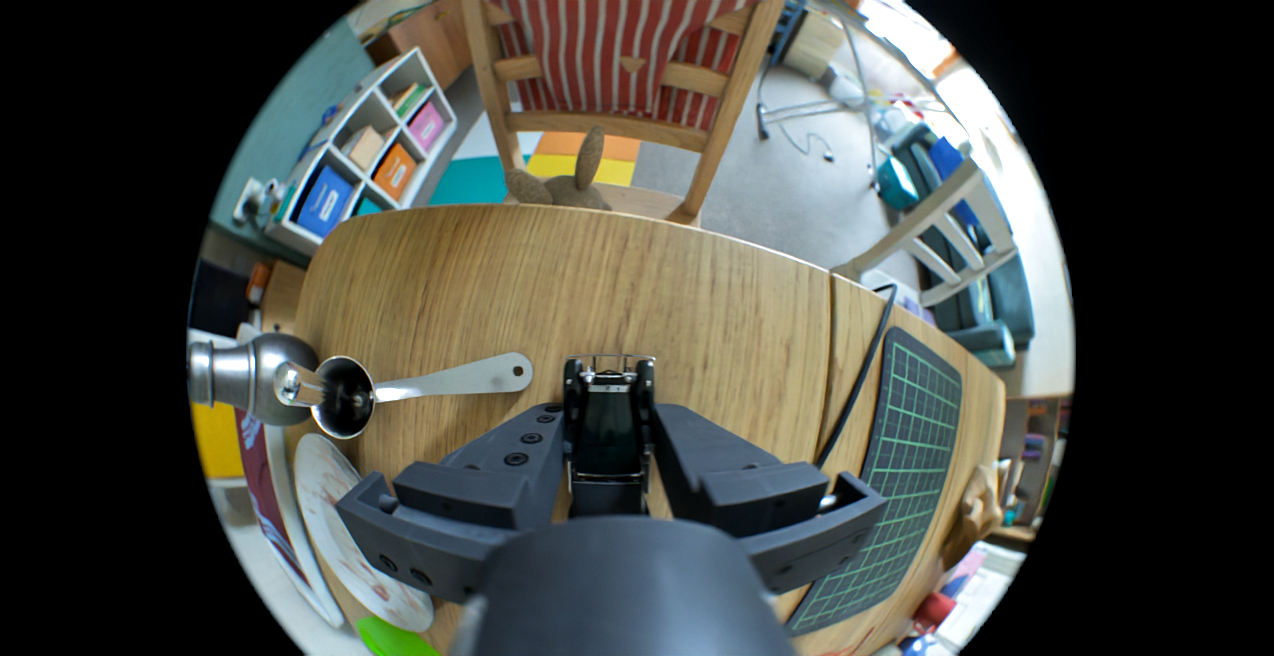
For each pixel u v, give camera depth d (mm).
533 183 196
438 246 145
